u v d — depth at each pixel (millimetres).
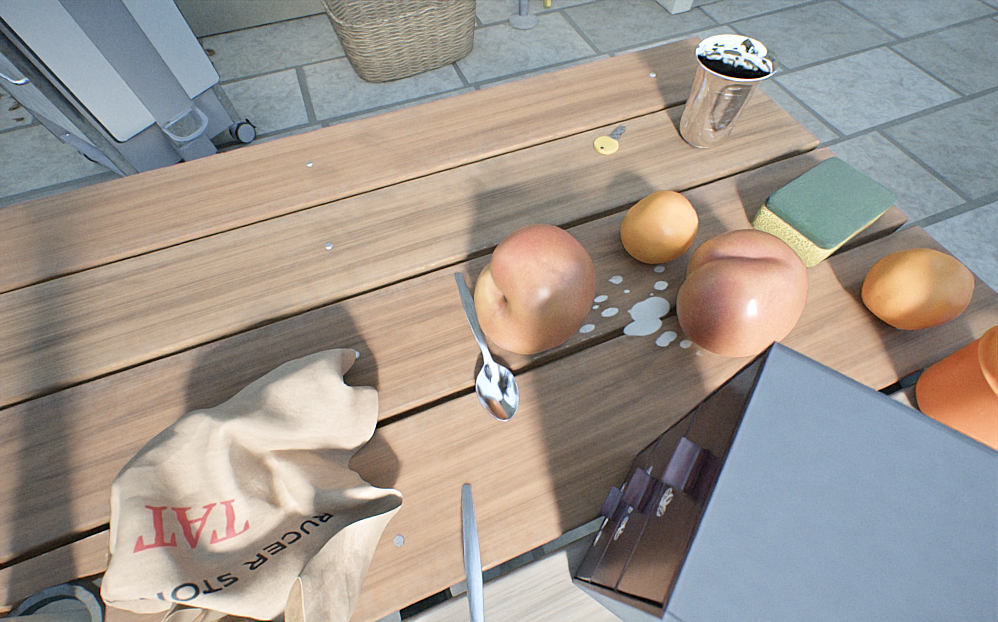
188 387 310
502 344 285
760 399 125
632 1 2041
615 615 240
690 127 419
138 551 186
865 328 328
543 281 248
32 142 1572
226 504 218
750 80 356
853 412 123
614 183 409
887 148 1506
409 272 361
